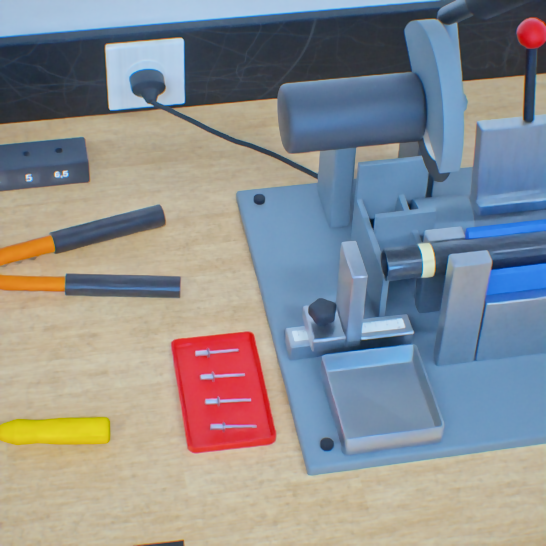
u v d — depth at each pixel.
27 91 1.482
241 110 1.537
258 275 1.342
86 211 1.413
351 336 1.242
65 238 1.355
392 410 1.225
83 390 1.248
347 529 1.152
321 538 1.145
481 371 1.263
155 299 1.330
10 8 1.443
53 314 1.312
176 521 1.152
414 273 1.214
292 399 1.233
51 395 1.242
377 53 1.536
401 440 1.189
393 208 1.351
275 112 1.536
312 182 1.456
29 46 1.445
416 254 1.212
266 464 1.196
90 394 1.245
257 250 1.364
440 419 1.194
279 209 1.407
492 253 1.221
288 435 1.219
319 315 1.234
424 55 1.135
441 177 1.166
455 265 1.180
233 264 1.367
